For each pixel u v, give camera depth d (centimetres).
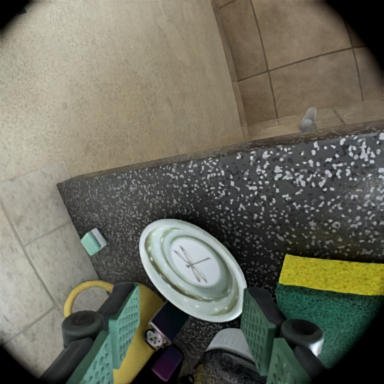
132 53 42.8
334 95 73.3
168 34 53.4
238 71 90.2
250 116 95.1
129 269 25.6
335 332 9.2
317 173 10.2
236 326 18.4
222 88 78.8
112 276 29.6
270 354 7.3
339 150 9.2
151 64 47.4
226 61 84.5
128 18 42.1
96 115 35.5
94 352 5.8
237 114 89.5
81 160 33.0
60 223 29.7
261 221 13.0
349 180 9.4
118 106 39.4
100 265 30.6
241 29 82.4
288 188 11.3
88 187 23.7
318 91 76.0
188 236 16.0
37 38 27.3
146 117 45.3
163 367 17.1
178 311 21.3
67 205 29.1
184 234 16.1
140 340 19.8
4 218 23.9
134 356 18.8
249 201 13.0
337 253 11.0
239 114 90.4
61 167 30.3
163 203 17.5
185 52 59.5
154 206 18.3
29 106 26.9
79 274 31.4
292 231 12.1
